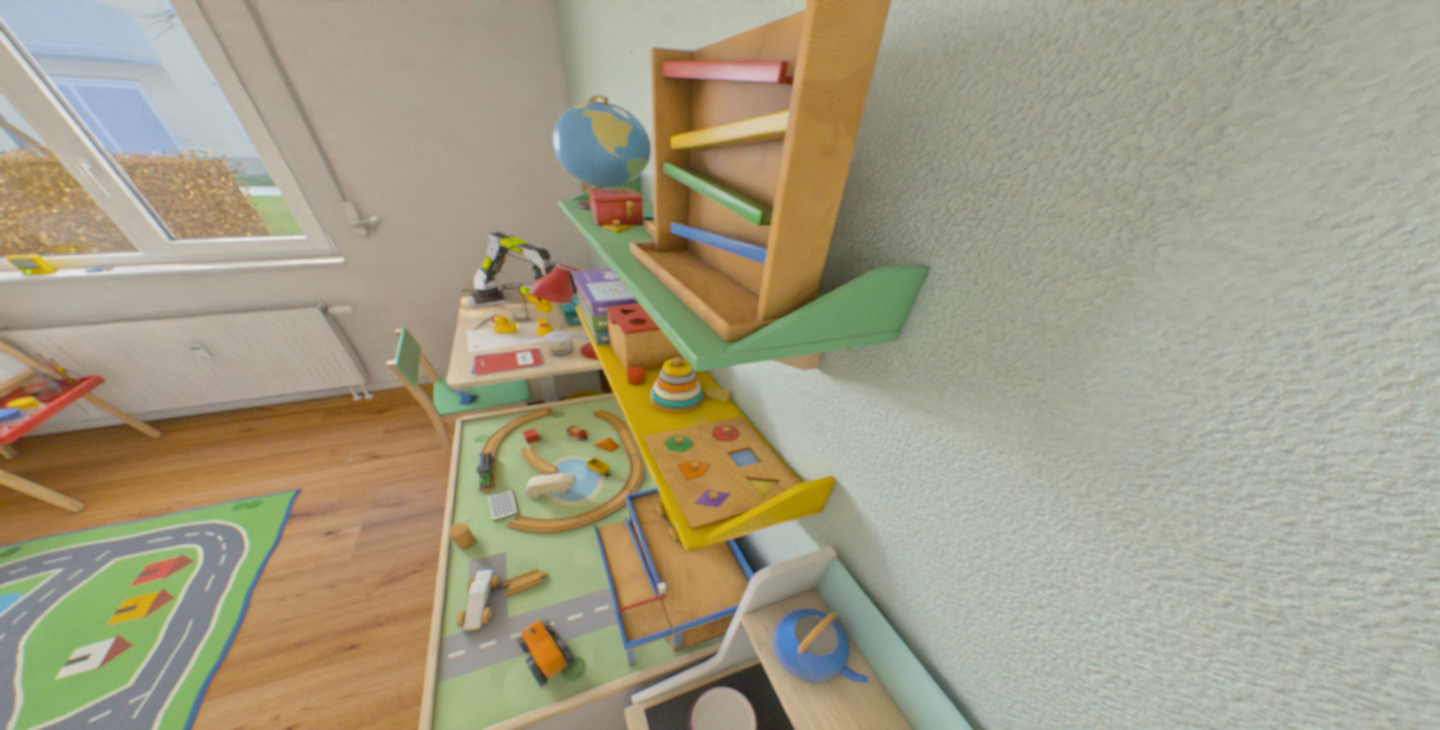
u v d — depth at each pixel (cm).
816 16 24.4
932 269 37.4
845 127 29.2
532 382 216.3
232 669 115.9
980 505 38.3
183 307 185.0
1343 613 20.7
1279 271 20.2
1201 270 22.5
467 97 171.9
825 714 52.0
